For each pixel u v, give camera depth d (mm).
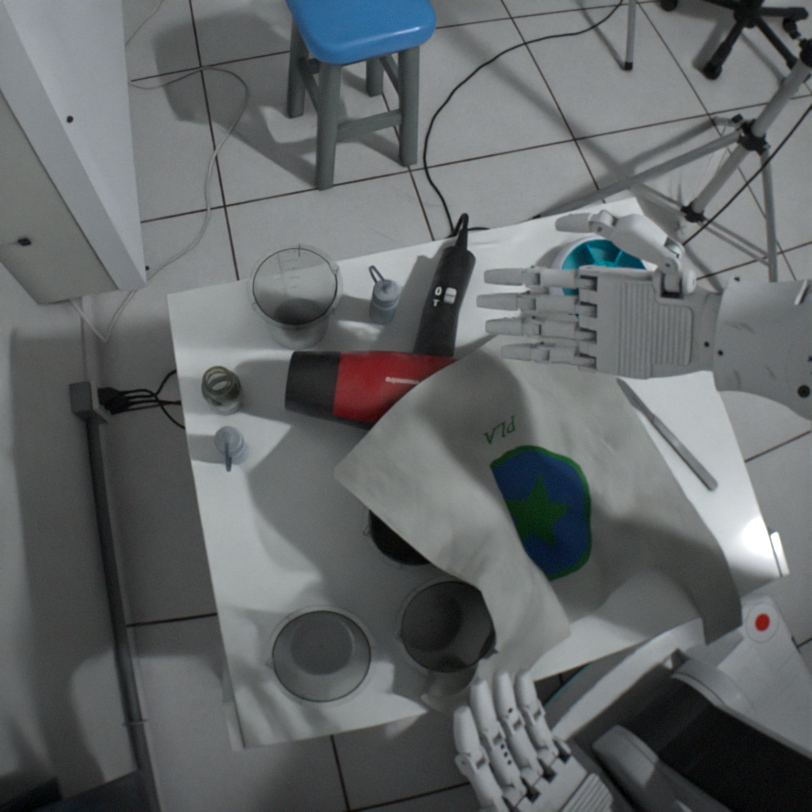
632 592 521
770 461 1273
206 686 1131
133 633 1177
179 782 1027
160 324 1530
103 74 1172
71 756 738
